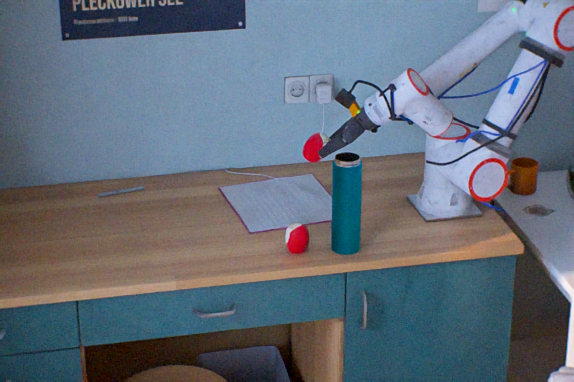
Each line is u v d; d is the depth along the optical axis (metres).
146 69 3.480
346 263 3.113
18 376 3.058
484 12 3.625
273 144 3.653
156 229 3.282
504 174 3.187
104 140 3.538
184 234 3.256
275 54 3.542
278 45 3.533
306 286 3.127
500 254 3.196
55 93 3.453
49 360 3.059
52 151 3.519
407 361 3.284
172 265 3.103
